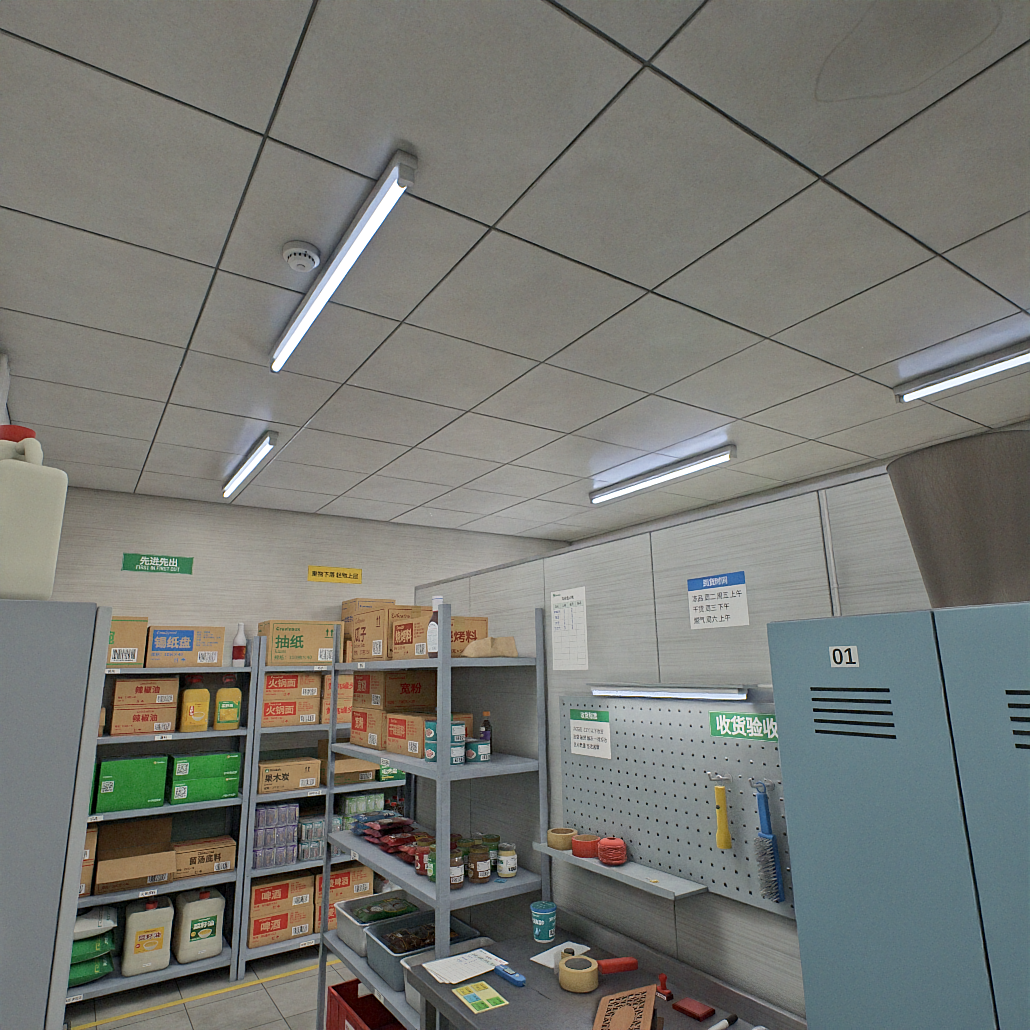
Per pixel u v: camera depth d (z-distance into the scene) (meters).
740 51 1.313
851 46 1.307
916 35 1.286
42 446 3.491
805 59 1.333
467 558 5.738
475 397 2.962
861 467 4.068
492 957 2.043
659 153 1.571
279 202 1.711
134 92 1.381
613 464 3.980
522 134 1.507
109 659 3.830
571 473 4.149
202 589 4.536
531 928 2.471
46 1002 0.657
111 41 1.269
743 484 4.473
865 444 3.694
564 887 2.342
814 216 1.801
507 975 1.898
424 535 5.553
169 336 2.379
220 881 3.867
